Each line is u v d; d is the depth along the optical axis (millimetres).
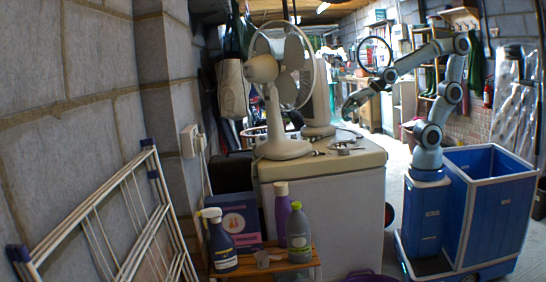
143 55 904
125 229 698
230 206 1108
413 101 4174
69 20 494
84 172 545
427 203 1368
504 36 2239
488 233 1208
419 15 3687
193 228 1039
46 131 422
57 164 448
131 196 774
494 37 2402
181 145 1001
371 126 5016
